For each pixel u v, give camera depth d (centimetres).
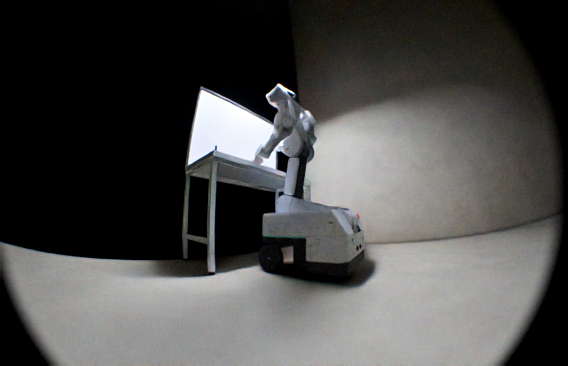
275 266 102.4
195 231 140.5
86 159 78.8
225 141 173.4
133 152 108.0
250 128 202.9
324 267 83.0
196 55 156.0
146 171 115.3
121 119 100.3
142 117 114.1
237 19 213.1
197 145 148.9
